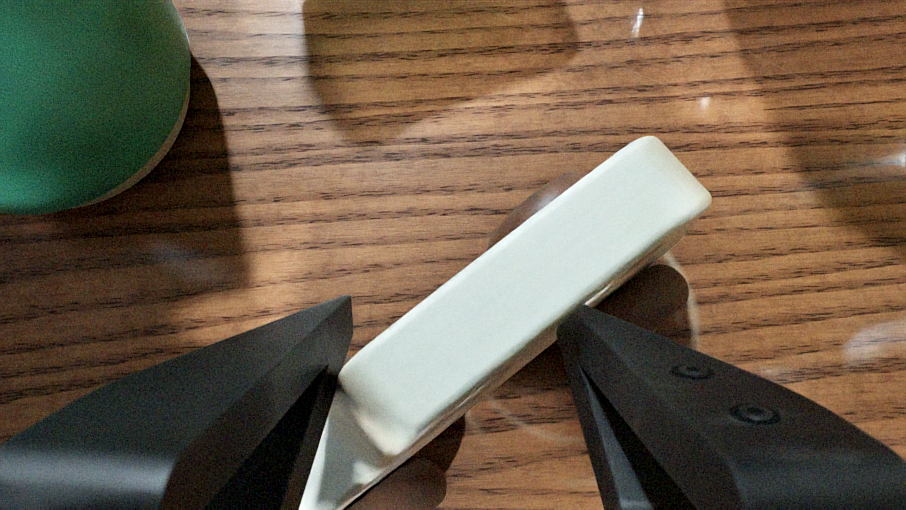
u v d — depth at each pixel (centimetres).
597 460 12.1
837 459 7.3
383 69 22.5
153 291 20.9
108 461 7.1
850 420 19.1
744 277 20.3
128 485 6.9
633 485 11.1
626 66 22.1
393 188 21.4
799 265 20.3
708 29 22.3
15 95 15.2
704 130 21.4
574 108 21.8
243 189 21.6
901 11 22.1
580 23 22.6
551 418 19.5
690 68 22.0
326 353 12.7
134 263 21.2
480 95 22.1
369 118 22.1
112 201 21.7
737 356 19.7
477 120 21.9
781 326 19.9
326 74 22.5
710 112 21.6
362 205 21.3
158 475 7.0
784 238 20.5
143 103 18.6
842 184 20.8
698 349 19.8
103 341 20.6
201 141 22.1
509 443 19.4
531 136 21.7
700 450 7.9
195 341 20.5
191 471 7.5
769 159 21.1
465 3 22.9
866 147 21.1
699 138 21.4
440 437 19.5
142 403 8.4
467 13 22.8
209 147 22.1
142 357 20.5
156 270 21.1
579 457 19.2
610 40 22.4
